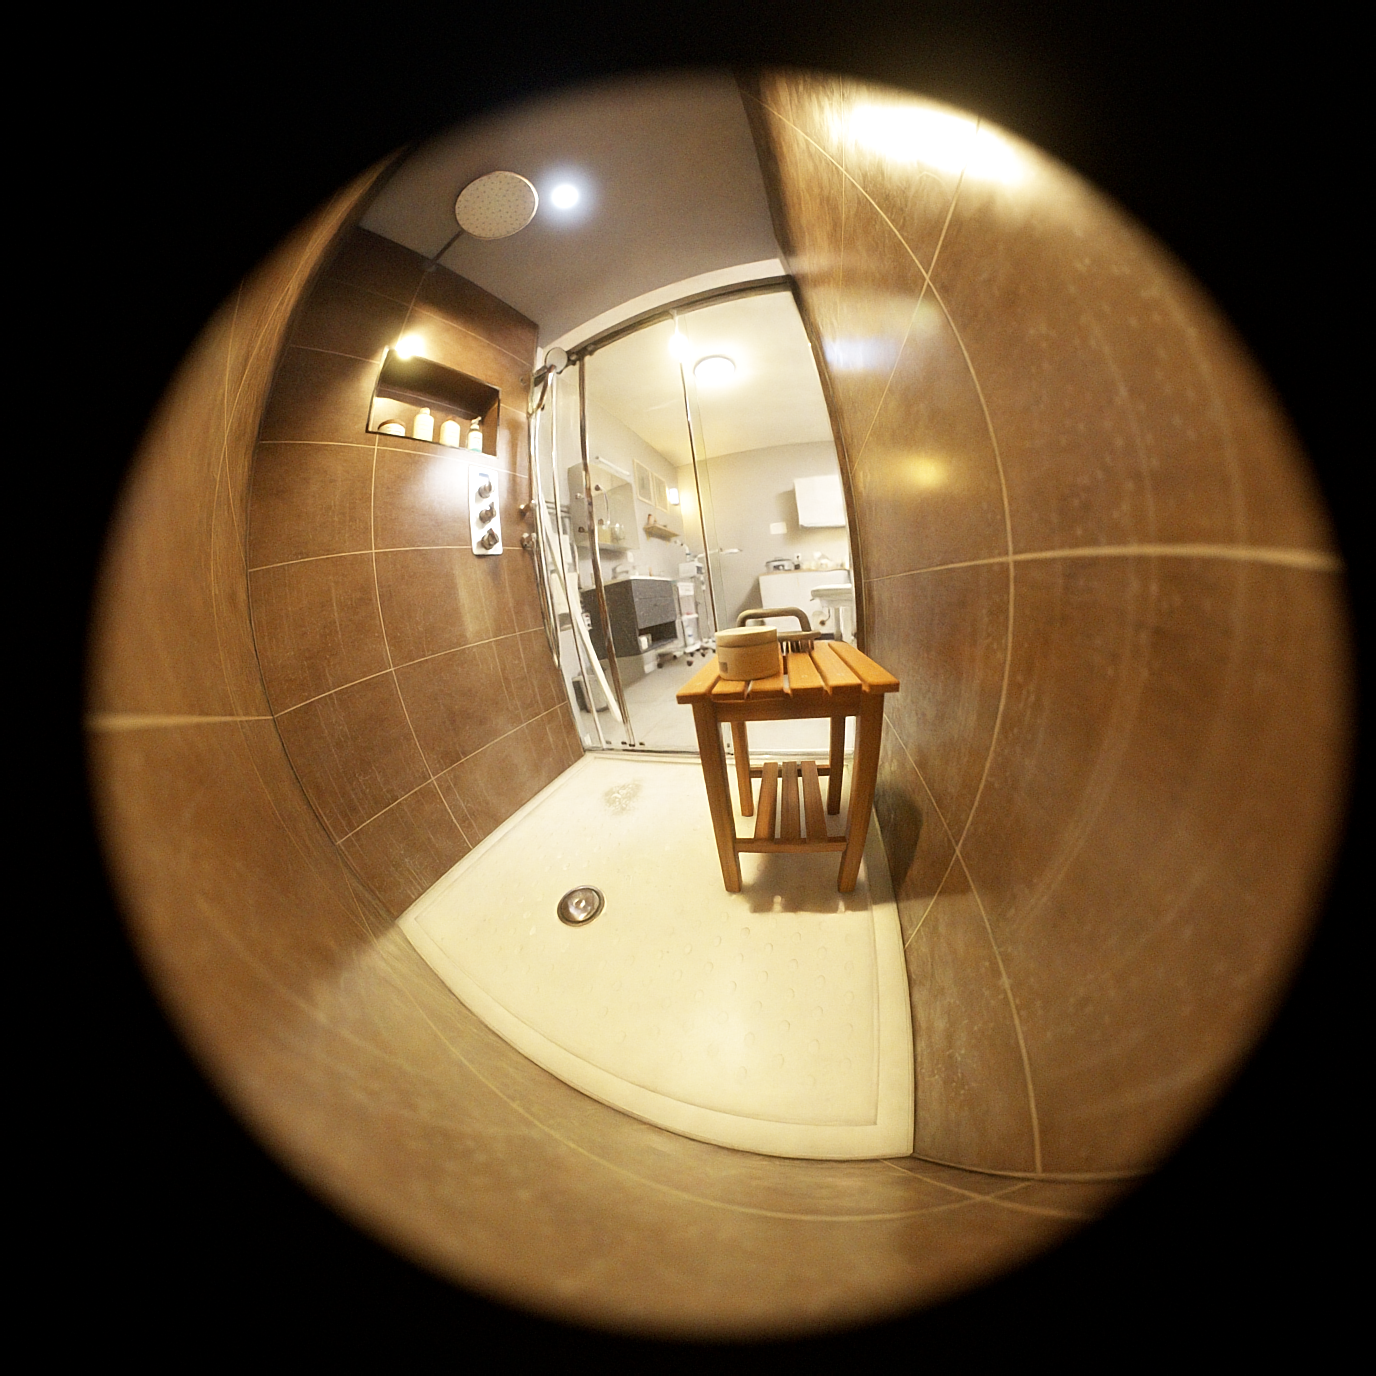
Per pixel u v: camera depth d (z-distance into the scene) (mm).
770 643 379
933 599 316
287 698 195
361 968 68
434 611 553
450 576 585
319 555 223
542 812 834
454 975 283
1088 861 76
